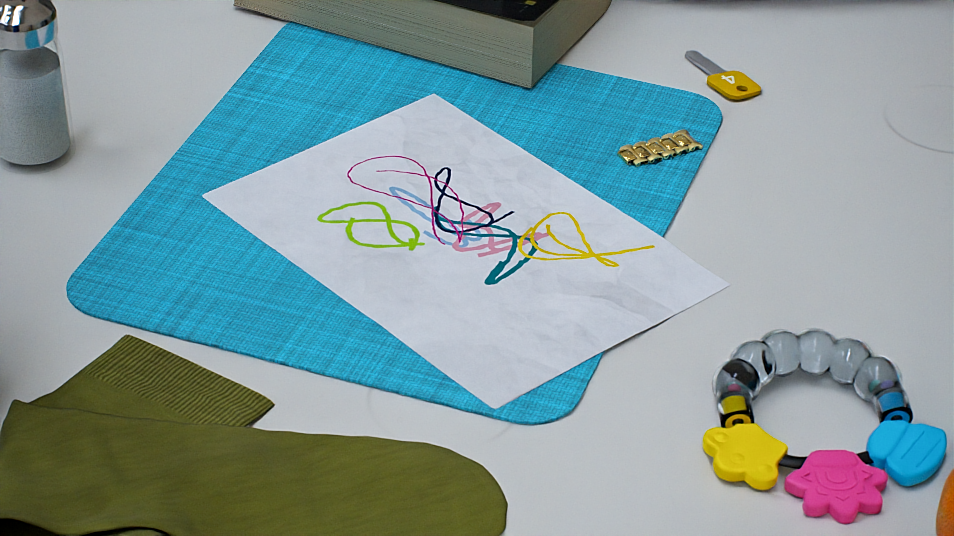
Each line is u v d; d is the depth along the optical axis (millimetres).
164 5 1293
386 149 1180
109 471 965
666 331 1072
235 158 1170
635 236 1127
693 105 1225
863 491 976
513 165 1172
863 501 973
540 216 1138
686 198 1160
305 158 1171
